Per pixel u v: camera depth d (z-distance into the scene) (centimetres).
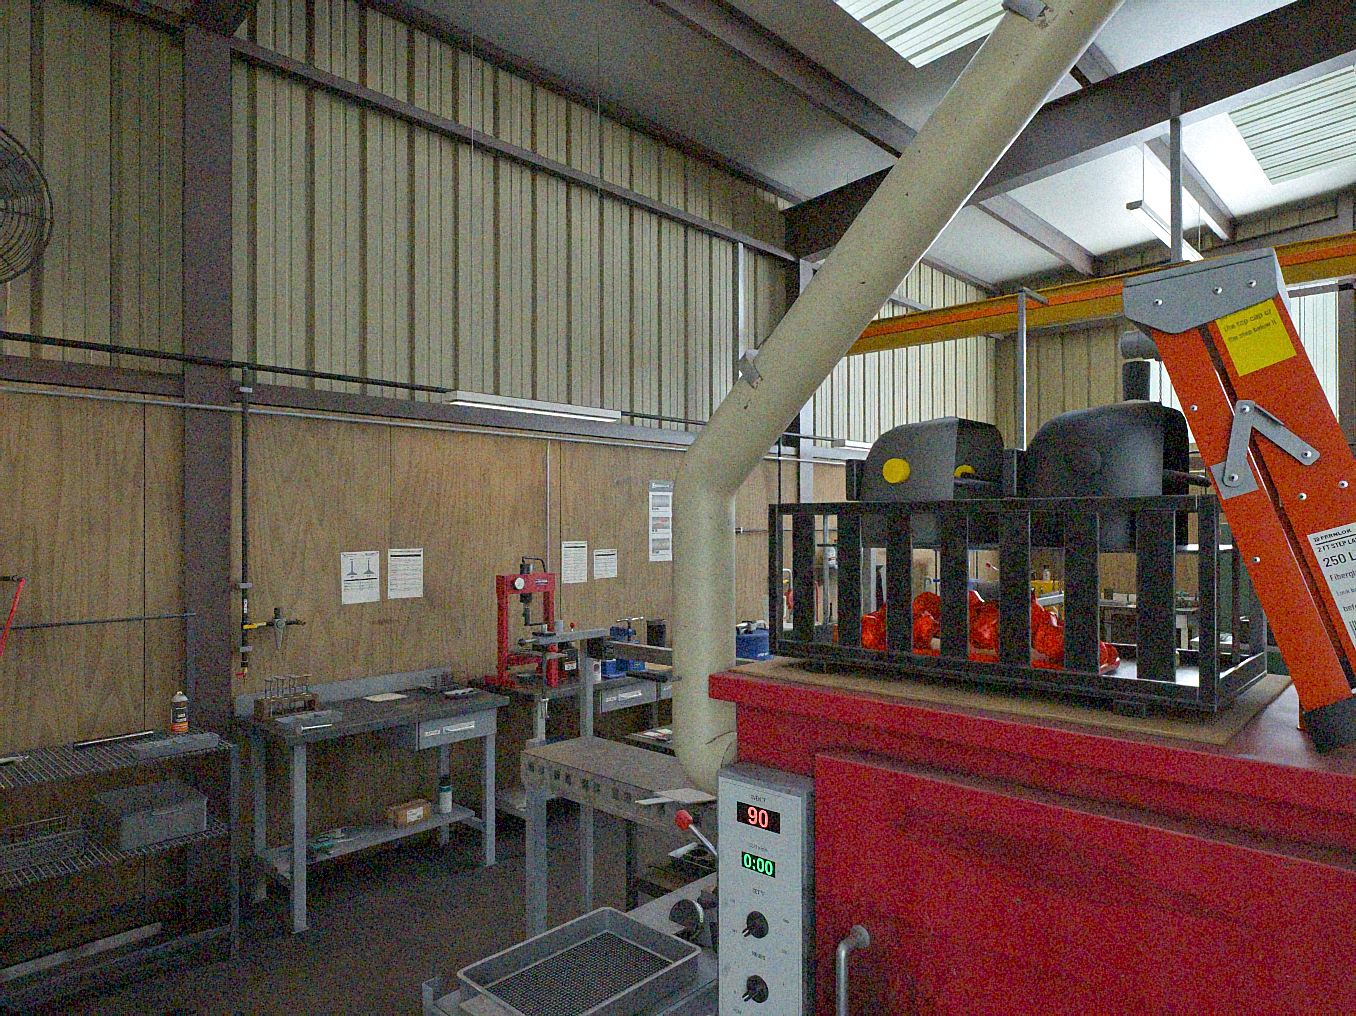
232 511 421.1
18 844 322.9
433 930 388.0
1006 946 113.7
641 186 656.5
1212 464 105.5
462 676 515.8
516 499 545.2
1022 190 820.5
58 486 369.6
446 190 531.9
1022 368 583.7
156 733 386.4
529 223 578.3
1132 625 1002.1
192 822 359.6
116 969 354.0
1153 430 117.2
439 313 528.5
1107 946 105.1
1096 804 110.0
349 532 464.6
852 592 142.0
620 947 181.2
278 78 457.7
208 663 410.1
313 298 471.9
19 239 338.8
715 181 719.4
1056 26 112.6
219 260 414.4
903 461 139.3
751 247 747.8
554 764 306.8
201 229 408.6
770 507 152.6
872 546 139.9
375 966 356.5
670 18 533.1
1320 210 897.7
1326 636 97.3
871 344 729.5
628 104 627.9
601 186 599.1
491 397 477.3
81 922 369.6
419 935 383.3
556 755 314.6
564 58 567.5
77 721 374.3
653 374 664.5
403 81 510.9
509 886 434.8
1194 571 958.8
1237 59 548.5
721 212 725.0
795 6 528.9
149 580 394.7
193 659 401.7
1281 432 100.6
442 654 505.9
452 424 511.5
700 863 380.5
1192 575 960.1
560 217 597.8
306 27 471.8
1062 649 122.5
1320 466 98.6
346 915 403.0
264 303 451.9
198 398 407.4
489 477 530.4
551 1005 159.4
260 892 419.0
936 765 127.2
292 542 442.3
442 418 506.5
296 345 464.1
